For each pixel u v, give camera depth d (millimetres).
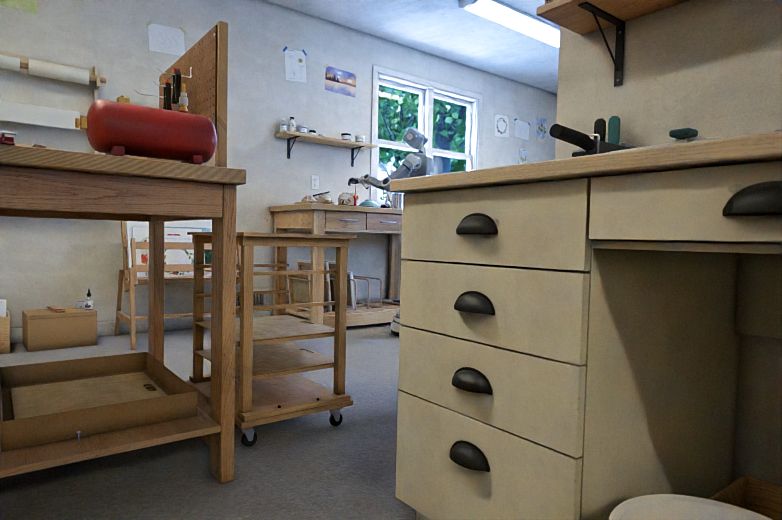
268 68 3956
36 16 3063
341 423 1868
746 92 1201
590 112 1514
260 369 1697
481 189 971
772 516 1025
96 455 1207
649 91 1378
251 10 3852
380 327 3924
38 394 1565
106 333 3363
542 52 4824
